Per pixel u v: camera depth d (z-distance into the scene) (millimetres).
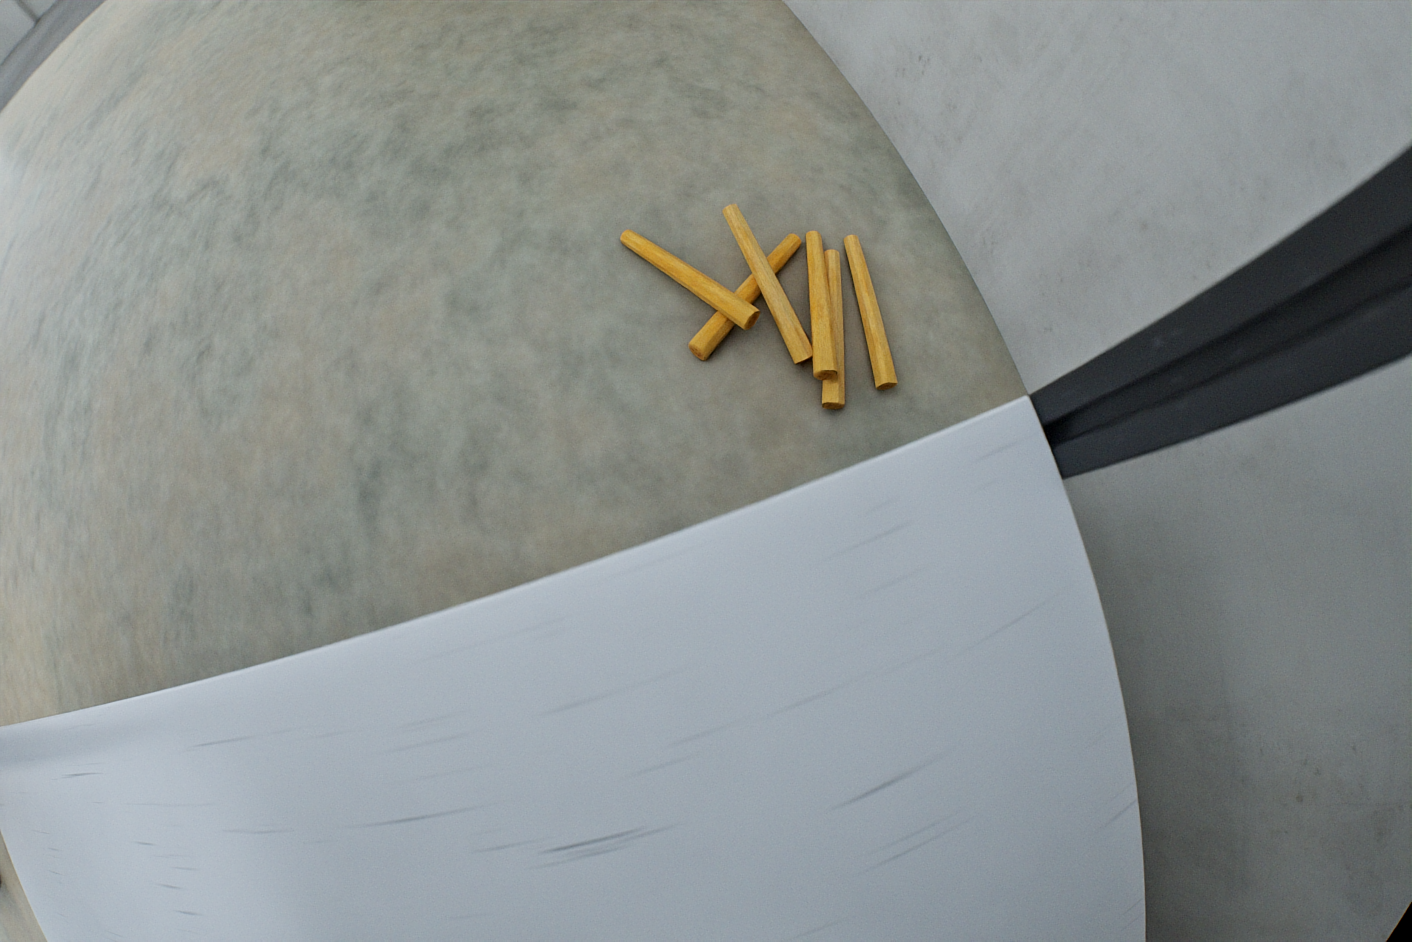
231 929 146
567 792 175
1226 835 233
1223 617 261
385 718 179
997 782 174
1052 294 380
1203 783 273
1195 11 146
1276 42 108
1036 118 315
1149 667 349
